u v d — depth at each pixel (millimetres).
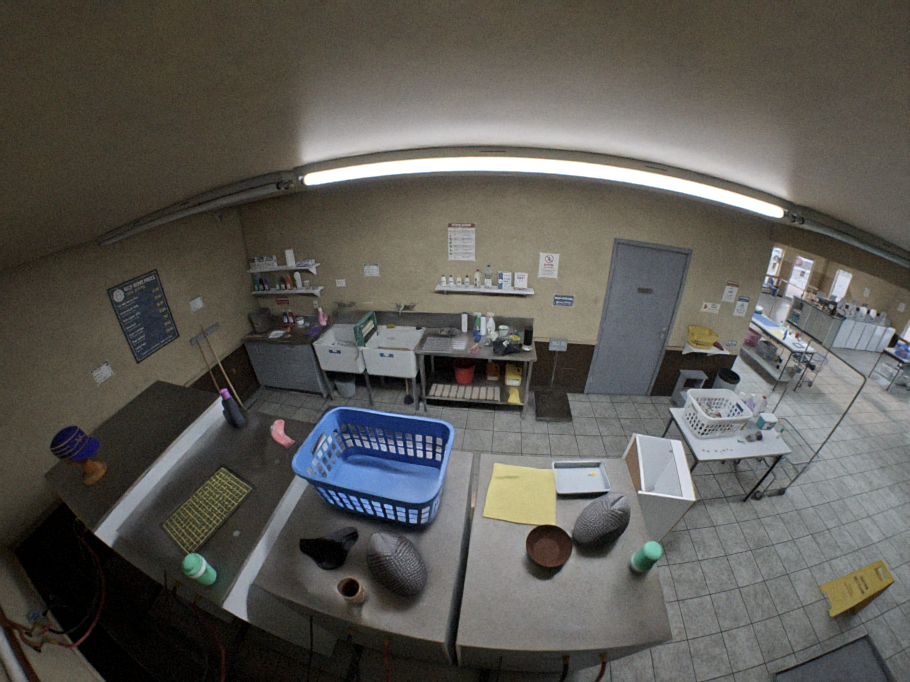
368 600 800
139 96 176
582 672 1231
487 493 1209
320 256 3523
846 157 226
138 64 127
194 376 2892
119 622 1023
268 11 136
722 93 236
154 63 138
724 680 900
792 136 262
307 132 581
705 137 443
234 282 3468
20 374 962
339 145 811
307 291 3571
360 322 3341
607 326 3438
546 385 3976
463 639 694
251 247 3570
